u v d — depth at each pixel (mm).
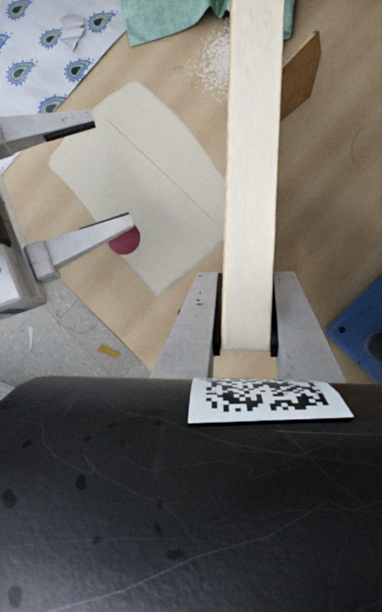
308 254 432
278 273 131
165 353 106
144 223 455
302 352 102
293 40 434
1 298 205
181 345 108
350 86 426
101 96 463
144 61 456
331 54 429
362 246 425
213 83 445
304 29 433
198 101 448
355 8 426
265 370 438
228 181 108
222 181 444
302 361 100
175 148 451
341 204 427
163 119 453
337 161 428
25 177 475
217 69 444
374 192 423
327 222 429
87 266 465
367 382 424
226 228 110
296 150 434
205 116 447
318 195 431
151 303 455
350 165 426
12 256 218
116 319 460
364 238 424
